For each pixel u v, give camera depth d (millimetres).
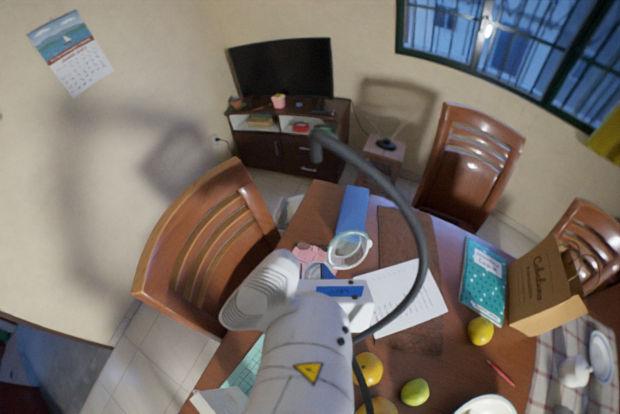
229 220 573
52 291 951
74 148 777
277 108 1238
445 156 564
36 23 262
